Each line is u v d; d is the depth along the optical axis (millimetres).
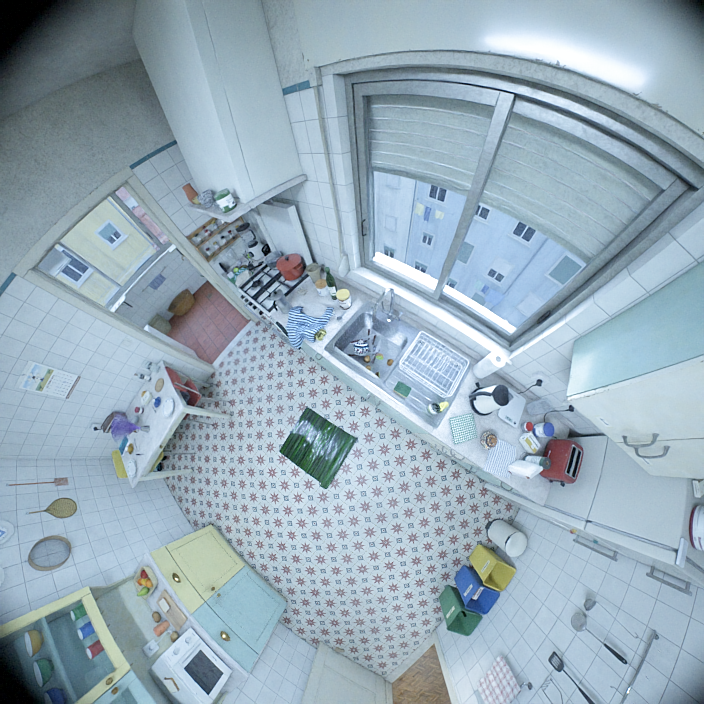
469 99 262
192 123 353
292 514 1509
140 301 1914
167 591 518
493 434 914
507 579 929
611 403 350
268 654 626
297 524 1470
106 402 942
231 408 1929
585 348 498
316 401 1966
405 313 1273
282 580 1204
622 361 319
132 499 990
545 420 979
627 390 288
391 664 781
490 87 211
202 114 308
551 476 756
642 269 254
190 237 1098
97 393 848
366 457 1744
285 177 687
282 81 333
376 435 1826
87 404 774
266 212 1124
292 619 1009
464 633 739
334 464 1649
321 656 751
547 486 817
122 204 1080
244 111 349
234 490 1569
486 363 963
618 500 432
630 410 306
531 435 898
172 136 531
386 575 1262
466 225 622
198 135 400
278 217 1103
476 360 1154
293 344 1267
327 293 1363
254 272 1535
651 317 253
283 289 1438
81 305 574
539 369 847
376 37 167
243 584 980
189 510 1417
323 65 261
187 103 275
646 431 286
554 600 536
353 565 1310
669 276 202
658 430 250
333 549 1377
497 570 1072
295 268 1316
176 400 1205
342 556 1348
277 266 1317
